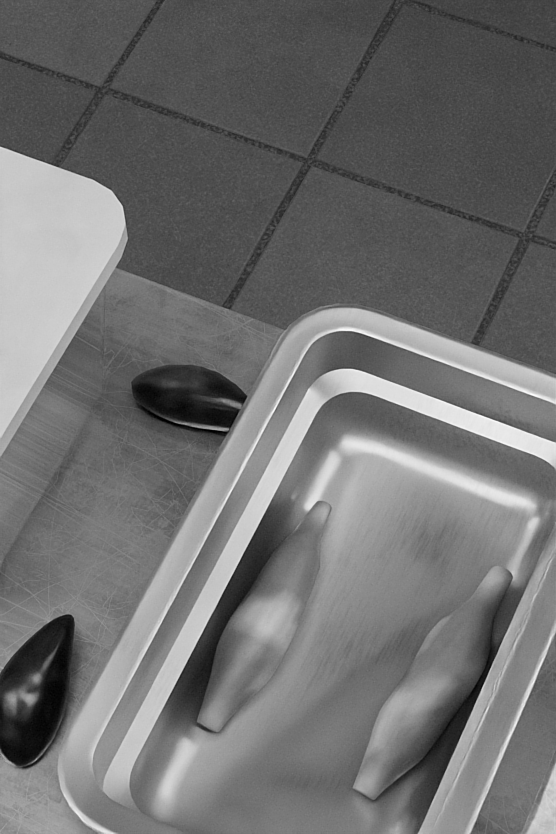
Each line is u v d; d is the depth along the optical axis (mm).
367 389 892
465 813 752
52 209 823
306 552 857
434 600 867
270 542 876
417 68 2159
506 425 877
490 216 2054
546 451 871
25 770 835
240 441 840
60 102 2154
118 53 2186
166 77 2166
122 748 806
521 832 813
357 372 894
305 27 2195
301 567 853
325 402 890
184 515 822
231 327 946
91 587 878
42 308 796
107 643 864
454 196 2069
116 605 873
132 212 2073
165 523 893
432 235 2044
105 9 2220
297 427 882
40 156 2116
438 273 2019
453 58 2164
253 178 2090
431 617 863
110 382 933
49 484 906
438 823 751
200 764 833
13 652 863
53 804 827
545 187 2071
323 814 819
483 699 813
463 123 2118
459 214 2059
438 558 878
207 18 2208
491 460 889
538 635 789
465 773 760
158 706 817
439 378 869
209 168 2099
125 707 792
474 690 838
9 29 2210
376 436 907
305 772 829
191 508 823
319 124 2124
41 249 812
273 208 2069
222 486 829
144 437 917
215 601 841
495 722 770
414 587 871
